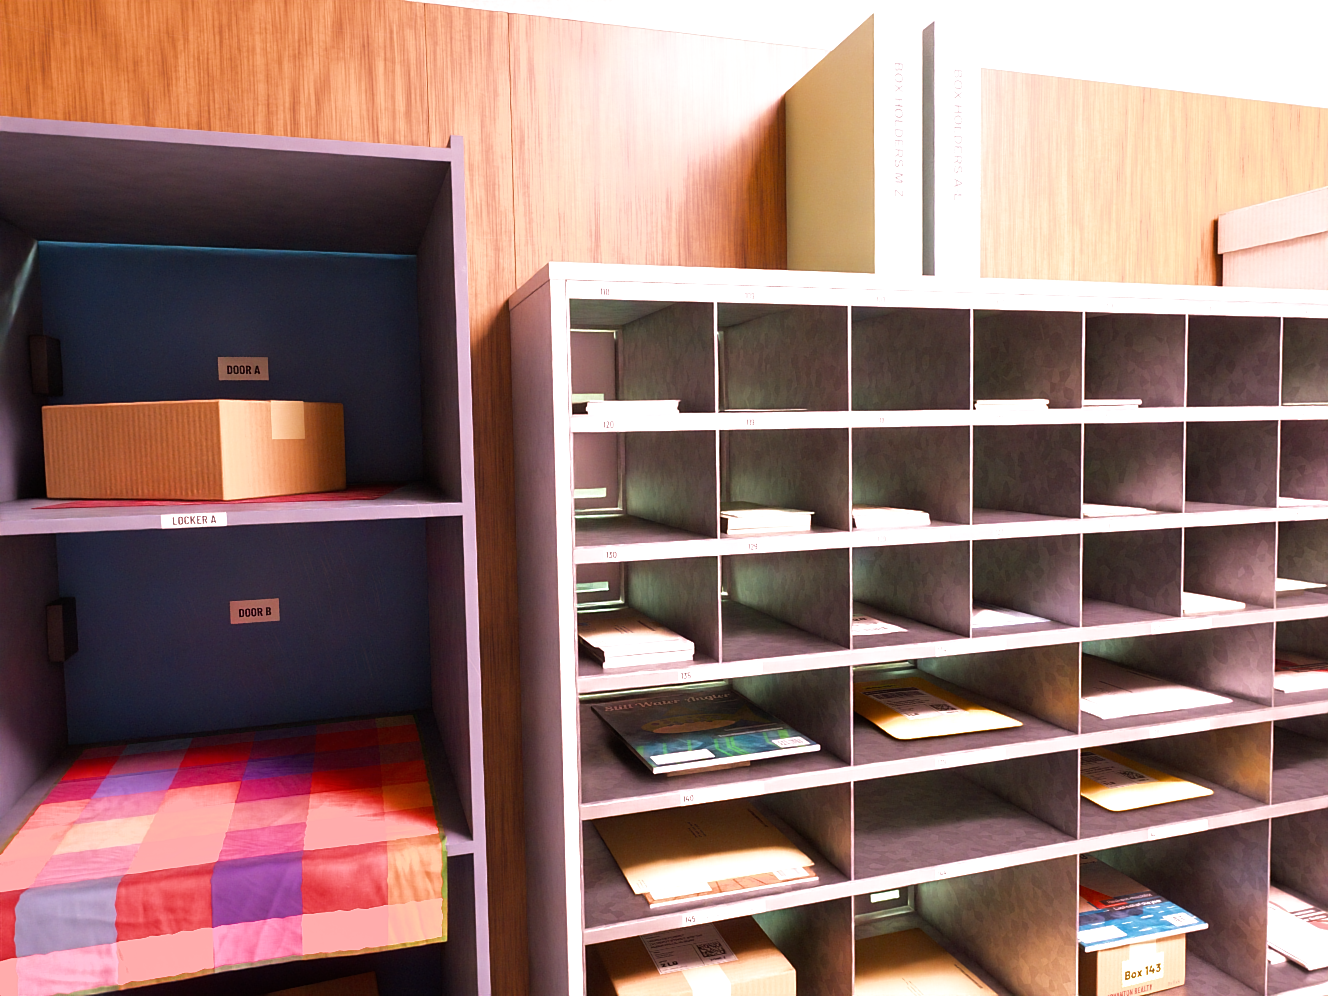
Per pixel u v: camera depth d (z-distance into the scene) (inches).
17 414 43.01
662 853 48.84
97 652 48.89
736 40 52.92
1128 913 56.87
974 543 57.39
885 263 44.64
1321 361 57.07
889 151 44.36
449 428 38.71
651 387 51.30
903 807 54.73
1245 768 55.48
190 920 33.03
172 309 49.03
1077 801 49.94
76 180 36.18
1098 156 60.78
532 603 46.81
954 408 47.75
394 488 45.20
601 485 57.07
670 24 51.72
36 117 42.99
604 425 40.93
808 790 50.07
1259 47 64.28
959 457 47.52
